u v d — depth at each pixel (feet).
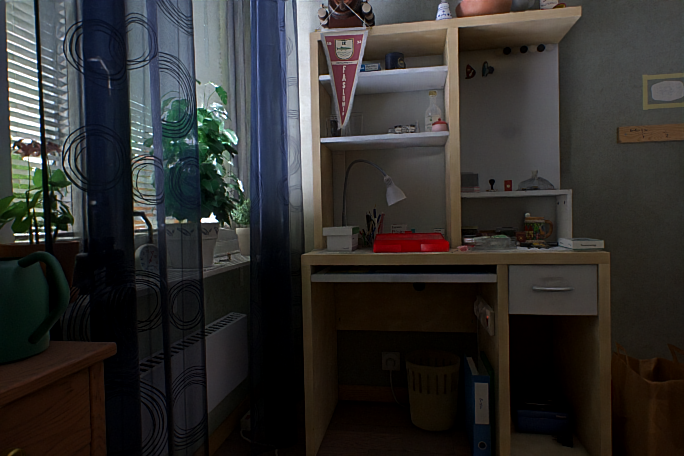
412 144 6.247
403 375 6.787
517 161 6.260
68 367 1.741
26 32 3.219
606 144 6.211
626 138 6.101
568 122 6.289
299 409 6.625
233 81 6.631
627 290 6.212
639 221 6.163
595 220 6.261
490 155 6.320
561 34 5.831
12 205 2.700
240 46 6.709
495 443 5.157
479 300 5.817
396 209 6.629
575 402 5.418
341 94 5.701
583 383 5.146
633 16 6.110
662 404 4.401
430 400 5.822
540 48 6.137
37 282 1.853
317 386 5.455
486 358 5.569
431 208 6.540
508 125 6.268
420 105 6.529
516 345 6.357
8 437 1.523
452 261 4.916
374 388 6.830
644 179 6.139
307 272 5.206
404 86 6.256
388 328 6.598
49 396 1.696
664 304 6.136
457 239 5.599
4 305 1.726
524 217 6.263
